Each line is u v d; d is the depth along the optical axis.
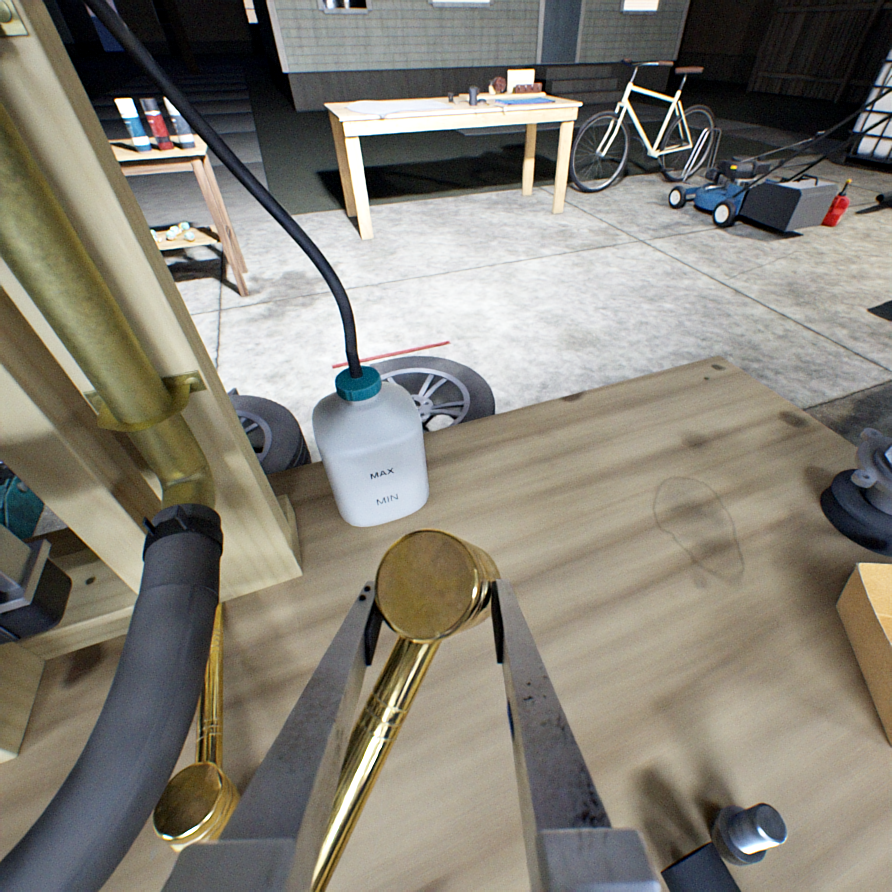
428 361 1.863
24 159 0.194
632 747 0.364
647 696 0.392
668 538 0.513
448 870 0.312
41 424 0.286
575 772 0.108
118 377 0.254
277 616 0.447
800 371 2.151
